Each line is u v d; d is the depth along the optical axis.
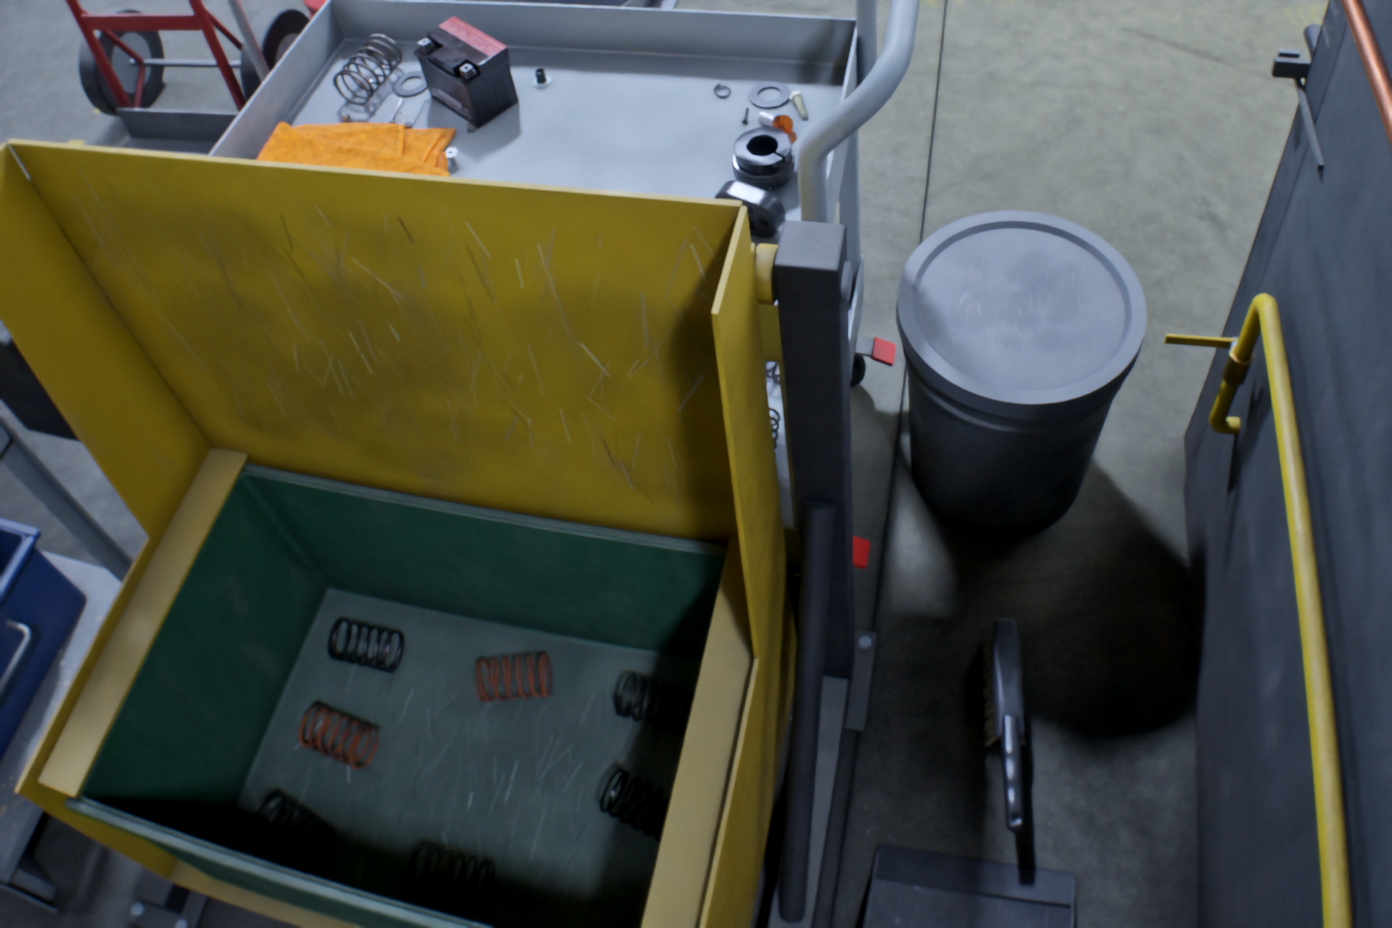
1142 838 1.231
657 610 1.268
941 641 1.448
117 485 1.092
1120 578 1.492
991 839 1.250
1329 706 0.816
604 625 1.331
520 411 1.053
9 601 1.246
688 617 1.266
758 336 0.887
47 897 1.200
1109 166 2.099
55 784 0.952
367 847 1.185
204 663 1.169
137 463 1.124
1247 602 1.179
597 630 1.347
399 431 1.130
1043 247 1.462
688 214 0.818
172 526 1.176
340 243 0.923
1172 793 1.267
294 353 1.065
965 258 1.458
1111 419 1.687
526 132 1.348
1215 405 1.291
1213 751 1.221
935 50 2.397
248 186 0.894
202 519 1.182
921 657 1.434
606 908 1.131
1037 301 1.396
